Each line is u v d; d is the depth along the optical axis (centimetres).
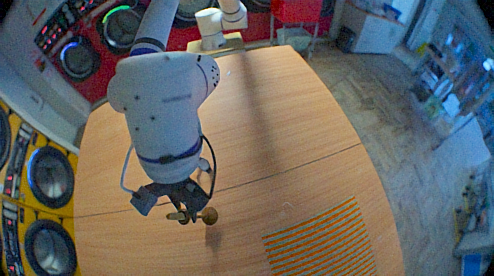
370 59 201.6
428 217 86.3
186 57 14.1
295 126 60.5
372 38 169.0
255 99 67.9
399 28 142.2
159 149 16.8
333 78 178.4
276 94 68.5
